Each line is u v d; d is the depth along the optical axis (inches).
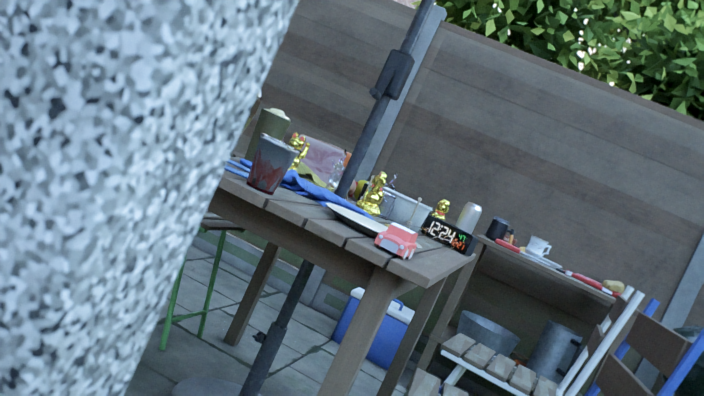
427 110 148.23
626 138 137.76
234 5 11.87
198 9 10.92
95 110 10.92
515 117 143.55
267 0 12.87
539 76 142.71
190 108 12.00
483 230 143.95
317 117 154.59
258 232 56.21
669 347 52.66
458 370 83.80
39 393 11.55
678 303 133.03
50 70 11.17
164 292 14.28
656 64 154.56
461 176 145.67
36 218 11.09
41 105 11.18
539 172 141.64
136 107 10.80
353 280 53.96
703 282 132.23
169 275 14.14
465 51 146.88
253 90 13.96
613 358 62.85
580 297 138.34
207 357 97.76
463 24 181.24
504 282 142.24
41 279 11.01
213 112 12.82
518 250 123.16
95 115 10.92
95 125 10.91
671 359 51.11
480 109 145.37
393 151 149.70
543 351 125.98
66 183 10.99
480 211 98.99
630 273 136.27
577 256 138.97
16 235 11.17
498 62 144.99
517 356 136.86
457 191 145.72
